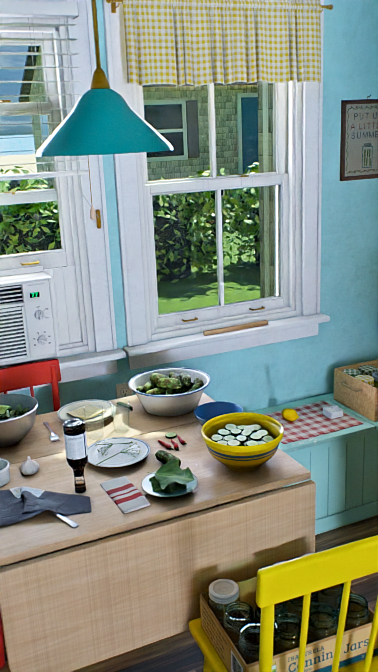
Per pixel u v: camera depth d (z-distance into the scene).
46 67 2.287
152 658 2.267
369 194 3.040
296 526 1.887
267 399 3.085
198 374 2.430
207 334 2.814
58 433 2.206
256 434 1.939
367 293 3.172
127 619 1.728
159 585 1.743
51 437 2.167
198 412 2.184
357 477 2.929
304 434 2.797
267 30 2.562
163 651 2.295
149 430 2.195
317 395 3.198
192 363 2.878
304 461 2.785
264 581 1.272
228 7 2.479
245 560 1.841
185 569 1.765
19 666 1.632
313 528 1.915
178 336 2.822
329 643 1.564
